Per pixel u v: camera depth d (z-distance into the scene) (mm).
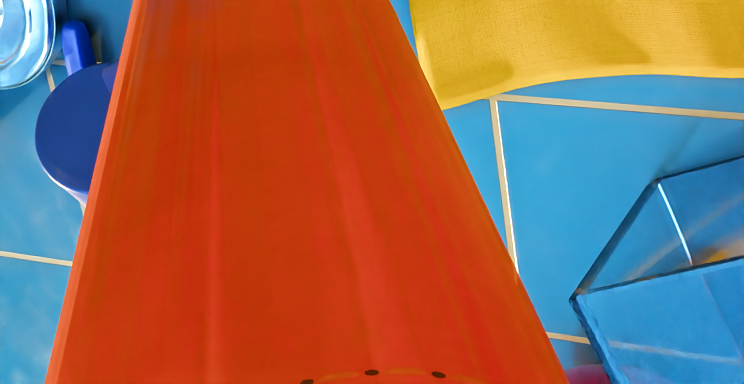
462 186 93
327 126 95
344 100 100
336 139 92
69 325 81
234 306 71
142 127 104
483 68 570
